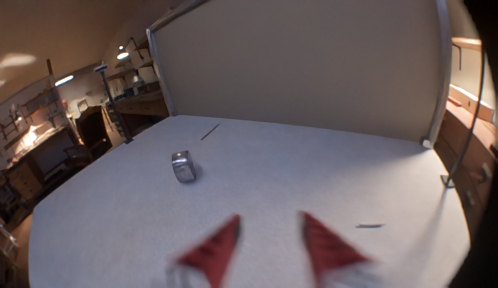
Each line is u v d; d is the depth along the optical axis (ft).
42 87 5.201
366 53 1.152
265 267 0.691
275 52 1.872
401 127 1.159
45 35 2.934
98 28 6.093
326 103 1.793
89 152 4.382
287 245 0.792
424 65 0.615
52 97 5.788
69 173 6.672
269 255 0.762
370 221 0.671
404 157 0.960
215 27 2.147
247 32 1.929
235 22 1.933
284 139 1.961
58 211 1.173
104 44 9.355
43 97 5.412
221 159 1.853
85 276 0.523
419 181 0.623
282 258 0.718
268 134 2.161
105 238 0.942
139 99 5.224
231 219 0.318
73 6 2.766
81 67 11.878
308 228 0.228
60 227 0.935
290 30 1.593
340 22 1.166
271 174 1.456
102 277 0.575
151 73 7.921
